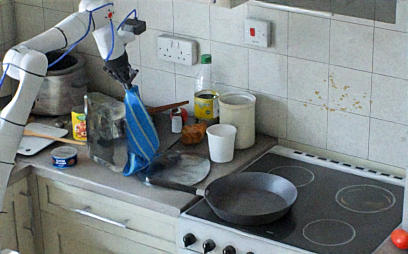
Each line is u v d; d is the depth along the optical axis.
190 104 3.741
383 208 3.126
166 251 3.268
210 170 3.363
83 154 3.491
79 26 2.977
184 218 3.123
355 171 3.340
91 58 3.930
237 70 3.570
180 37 3.655
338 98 3.383
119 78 3.275
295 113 3.500
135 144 3.363
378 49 3.236
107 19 3.044
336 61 3.337
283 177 3.329
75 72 3.737
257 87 3.549
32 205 3.542
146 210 3.245
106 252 3.430
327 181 3.296
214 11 3.534
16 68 2.833
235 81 3.592
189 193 3.221
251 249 3.004
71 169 3.390
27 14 4.036
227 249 3.022
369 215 3.089
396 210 3.113
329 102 3.408
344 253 2.895
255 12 3.443
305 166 3.397
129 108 3.325
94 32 3.107
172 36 3.666
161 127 3.680
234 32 3.520
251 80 3.552
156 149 3.401
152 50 3.749
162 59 3.693
